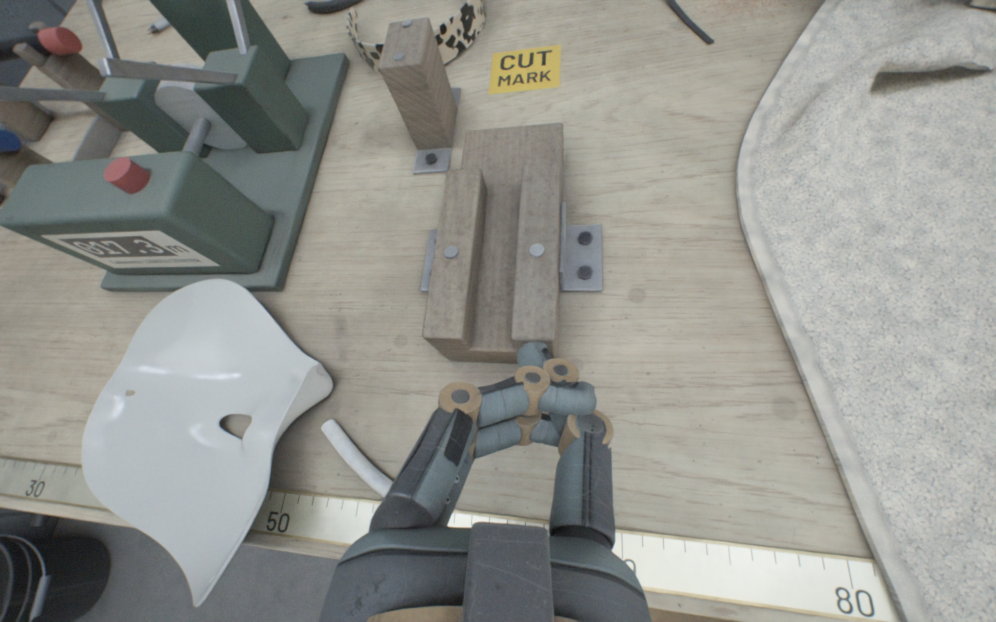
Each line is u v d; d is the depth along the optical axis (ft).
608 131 0.930
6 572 3.660
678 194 0.837
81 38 1.598
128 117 0.999
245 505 0.723
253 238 0.913
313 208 1.023
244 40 0.901
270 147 1.060
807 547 0.589
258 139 1.035
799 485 0.618
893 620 0.539
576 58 1.034
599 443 0.418
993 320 0.632
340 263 0.943
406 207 0.965
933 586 0.533
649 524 0.637
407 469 0.349
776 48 0.923
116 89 0.962
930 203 0.715
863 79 0.731
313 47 1.273
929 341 0.639
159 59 1.427
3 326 1.088
